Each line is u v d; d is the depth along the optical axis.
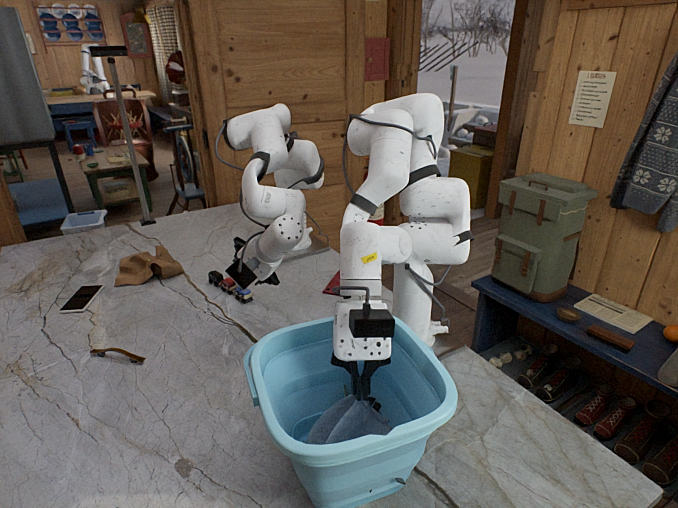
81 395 0.976
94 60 7.230
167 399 0.960
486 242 3.579
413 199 0.982
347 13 2.300
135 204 4.556
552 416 0.901
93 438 0.870
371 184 0.871
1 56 3.017
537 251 1.819
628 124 1.704
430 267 3.200
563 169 1.970
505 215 1.952
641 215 1.744
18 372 1.049
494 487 0.761
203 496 0.755
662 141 1.528
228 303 1.309
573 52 1.814
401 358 0.814
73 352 1.113
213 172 2.374
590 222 1.925
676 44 1.519
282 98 2.355
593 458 0.811
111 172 4.032
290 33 2.235
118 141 5.155
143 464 0.814
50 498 0.757
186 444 0.852
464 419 0.897
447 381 0.679
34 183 4.473
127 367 1.058
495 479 0.775
